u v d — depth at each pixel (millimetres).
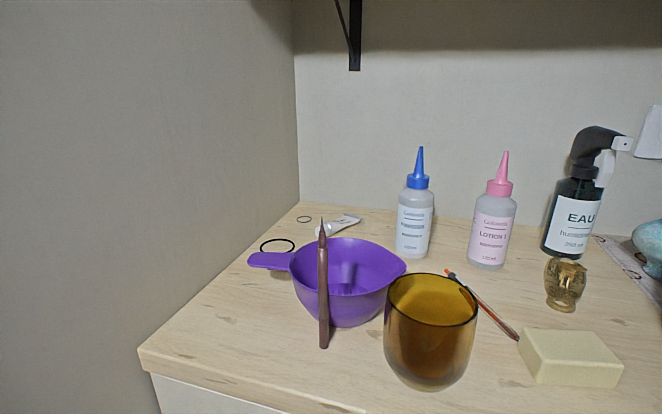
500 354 338
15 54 223
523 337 329
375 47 592
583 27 500
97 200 290
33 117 237
